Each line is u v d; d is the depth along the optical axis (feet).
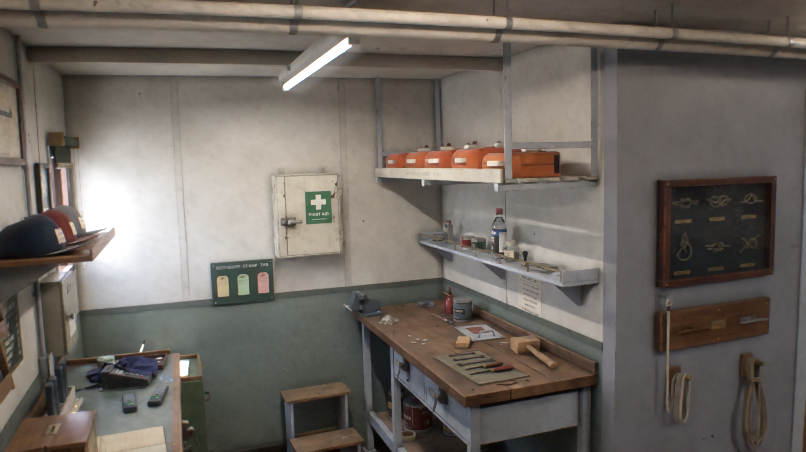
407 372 10.090
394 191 12.634
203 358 11.657
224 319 11.727
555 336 9.284
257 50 8.885
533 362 8.905
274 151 11.771
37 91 8.446
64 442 4.805
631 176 7.839
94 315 10.948
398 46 8.913
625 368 8.070
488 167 8.219
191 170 11.303
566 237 8.876
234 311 11.776
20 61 7.263
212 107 11.331
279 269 11.994
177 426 6.846
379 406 12.927
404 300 12.910
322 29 5.667
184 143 11.223
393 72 11.544
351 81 12.147
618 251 7.870
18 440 4.844
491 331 10.479
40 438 4.880
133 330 11.200
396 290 12.832
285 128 11.803
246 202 11.680
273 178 11.506
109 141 10.803
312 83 11.899
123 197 10.958
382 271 12.695
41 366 7.545
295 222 11.364
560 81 8.778
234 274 11.667
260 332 11.974
